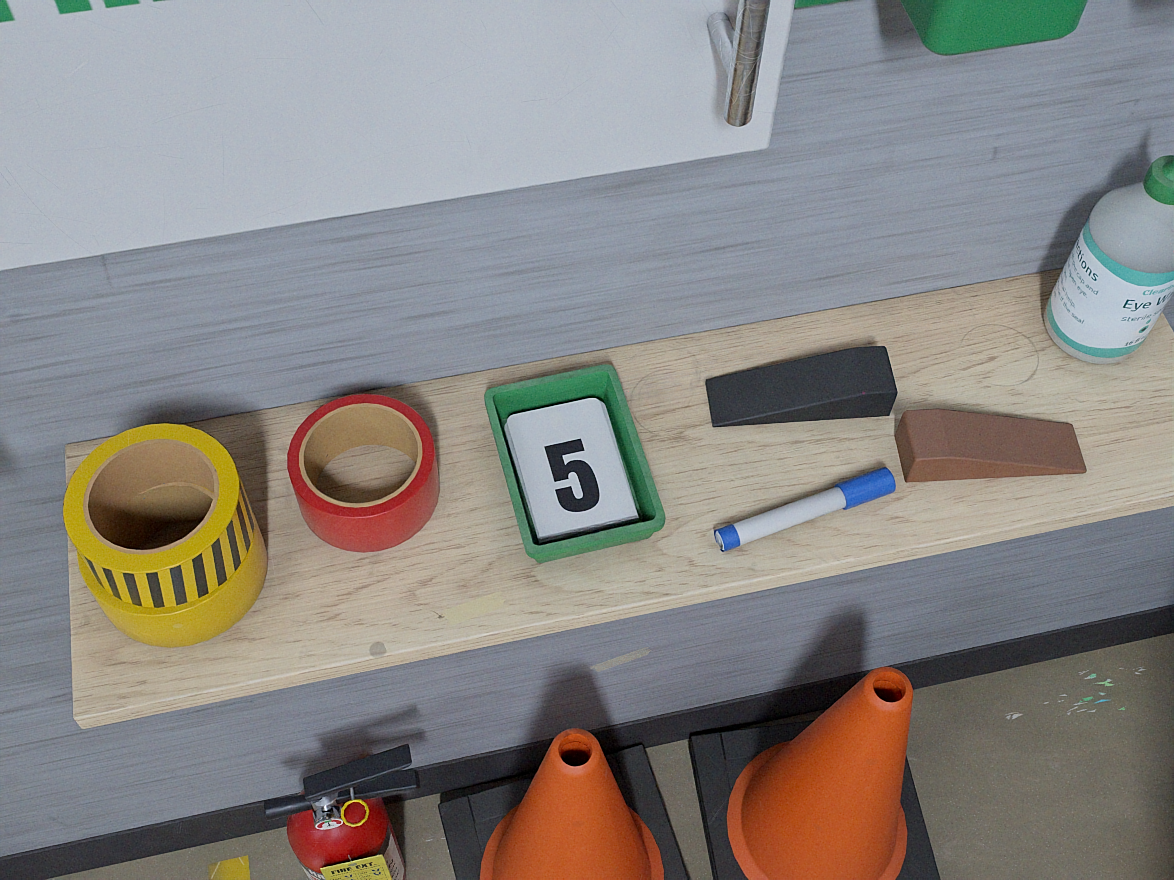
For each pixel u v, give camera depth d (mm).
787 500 950
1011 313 1042
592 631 1444
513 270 919
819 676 1718
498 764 1704
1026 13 689
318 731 1500
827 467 965
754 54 539
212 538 818
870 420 987
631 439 939
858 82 844
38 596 1129
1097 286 955
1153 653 1865
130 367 913
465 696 1512
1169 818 1742
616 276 950
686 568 920
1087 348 1002
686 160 647
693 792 1750
